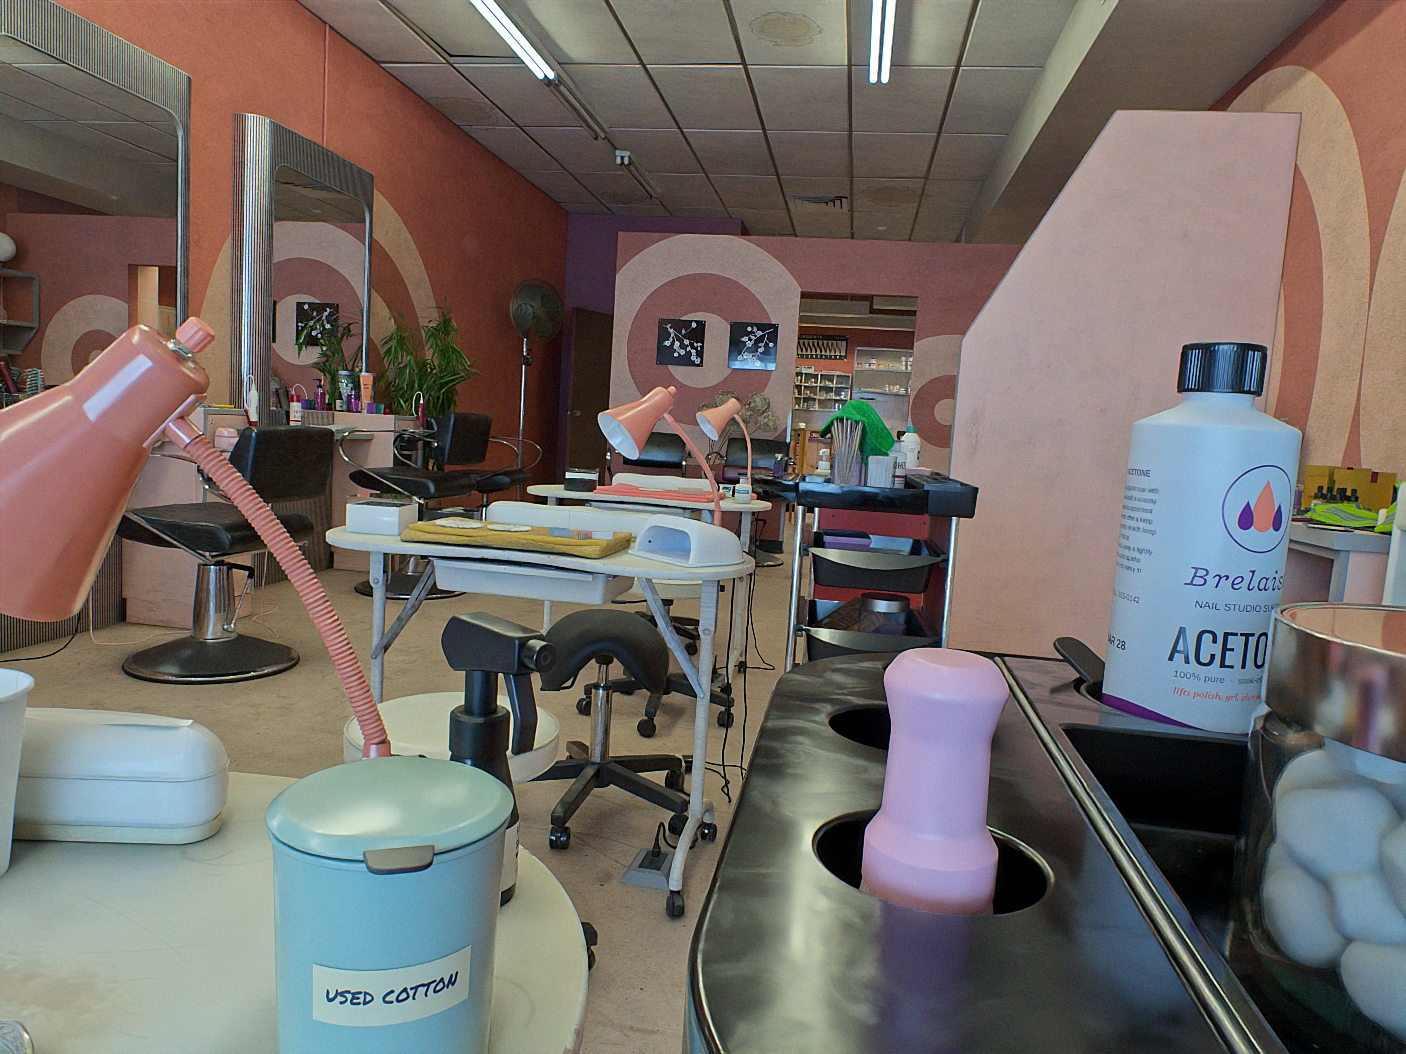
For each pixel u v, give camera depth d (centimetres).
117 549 395.2
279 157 481.5
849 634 195.8
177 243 416.9
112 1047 40.8
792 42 519.6
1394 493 287.7
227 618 344.5
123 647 362.1
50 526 59.4
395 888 35.9
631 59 559.0
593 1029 153.9
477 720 53.2
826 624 217.7
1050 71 507.5
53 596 61.3
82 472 60.0
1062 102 482.3
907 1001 17.3
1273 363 379.8
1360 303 316.3
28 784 57.9
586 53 553.8
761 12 485.1
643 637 234.6
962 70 543.3
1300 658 23.3
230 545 316.7
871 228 969.0
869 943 19.2
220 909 52.3
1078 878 22.7
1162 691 37.3
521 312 799.1
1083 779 29.6
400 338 623.8
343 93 560.3
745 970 18.0
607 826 231.2
